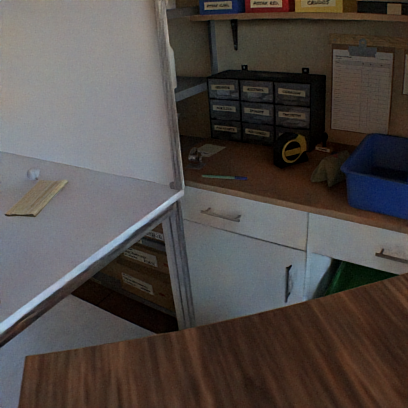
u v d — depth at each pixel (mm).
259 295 1364
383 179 950
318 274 1332
